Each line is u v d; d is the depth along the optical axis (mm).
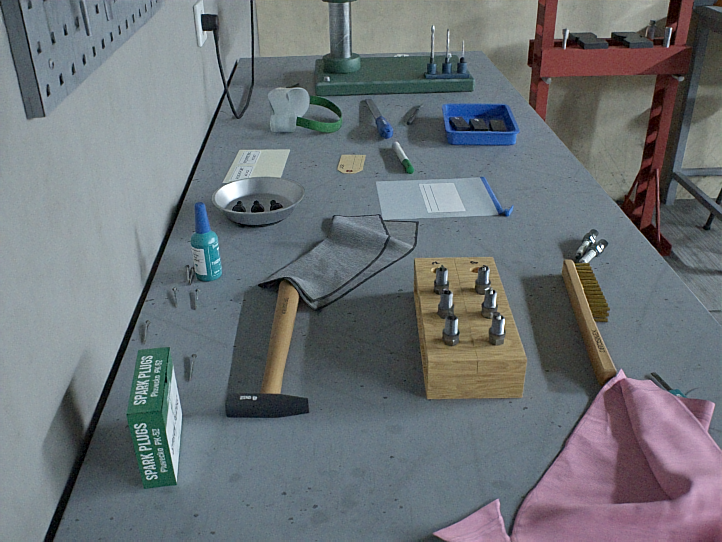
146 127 1052
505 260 1042
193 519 639
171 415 684
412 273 1014
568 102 3108
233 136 1537
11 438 574
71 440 705
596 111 3133
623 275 998
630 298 946
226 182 1315
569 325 894
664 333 875
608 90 3089
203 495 664
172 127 1231
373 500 655
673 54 2638
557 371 815
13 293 590
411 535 620
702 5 2601
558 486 662
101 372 807
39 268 646
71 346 717
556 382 798
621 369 781
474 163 1375
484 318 819
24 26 592
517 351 763
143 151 1030
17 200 605
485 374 760
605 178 3294
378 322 909
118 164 905
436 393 773
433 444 717
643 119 3161
